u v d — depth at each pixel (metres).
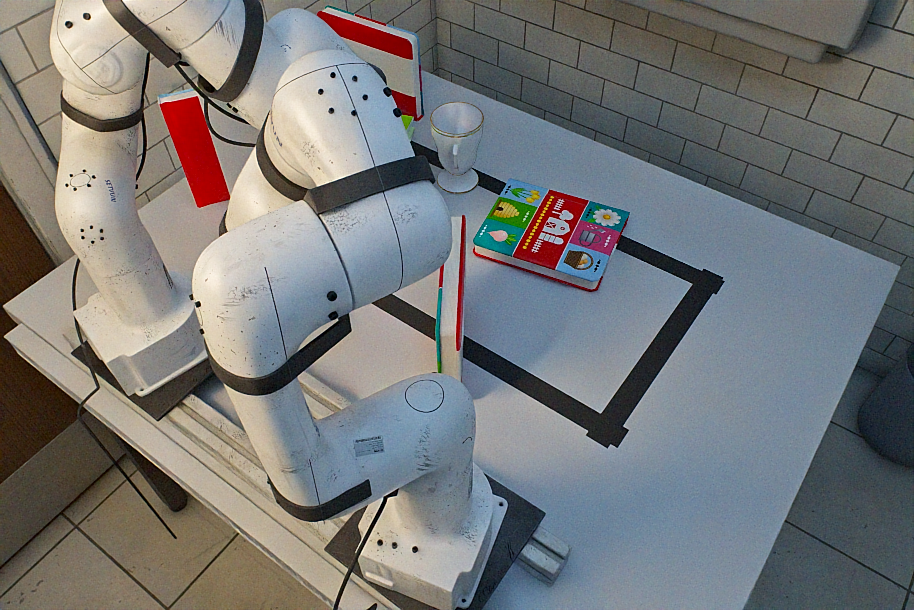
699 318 1.060
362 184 0.452
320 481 0.543
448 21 1.926
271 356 0.453
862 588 1.511
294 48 0.705
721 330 1.046
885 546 1.565
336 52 0.472
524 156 1.295
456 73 2.031
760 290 1.092
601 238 1.122
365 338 1.046
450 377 0.621
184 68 1.354
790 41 1.335
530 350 1.029
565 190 1.237
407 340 1.043
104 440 1.634
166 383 0.947
